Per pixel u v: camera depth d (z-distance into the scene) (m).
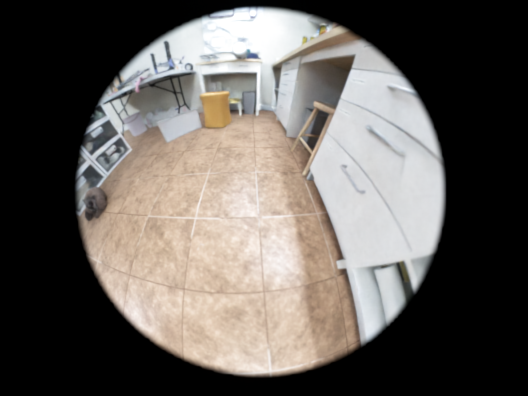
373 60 0.140
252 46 0.961
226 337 0.227
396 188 0.182
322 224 0.531
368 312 0.205
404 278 0.231
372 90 0.188
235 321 0.269
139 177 0.656
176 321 0.230
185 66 0.980
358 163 0.304
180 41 0.721
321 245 0.464
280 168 0.778
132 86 0.652
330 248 0.454
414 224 0.133
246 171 0.737
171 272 0.344
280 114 1.187
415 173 0.133
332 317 0.268
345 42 0.196
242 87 1.487
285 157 0.868
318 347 0.198
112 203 0.487
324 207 0.597
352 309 0.275
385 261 0.199
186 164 0.760
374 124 0.219
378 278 0.256
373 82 0.174
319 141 0.579
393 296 0.178
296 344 0.215
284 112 1.036
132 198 0.536
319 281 0.367
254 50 1.011
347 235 0.352
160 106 1.446
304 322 0.268
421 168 0.119
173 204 0.546
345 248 0.353
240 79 1.376
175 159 0.798
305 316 0.283
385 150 0.203
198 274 0.361
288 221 0.536
